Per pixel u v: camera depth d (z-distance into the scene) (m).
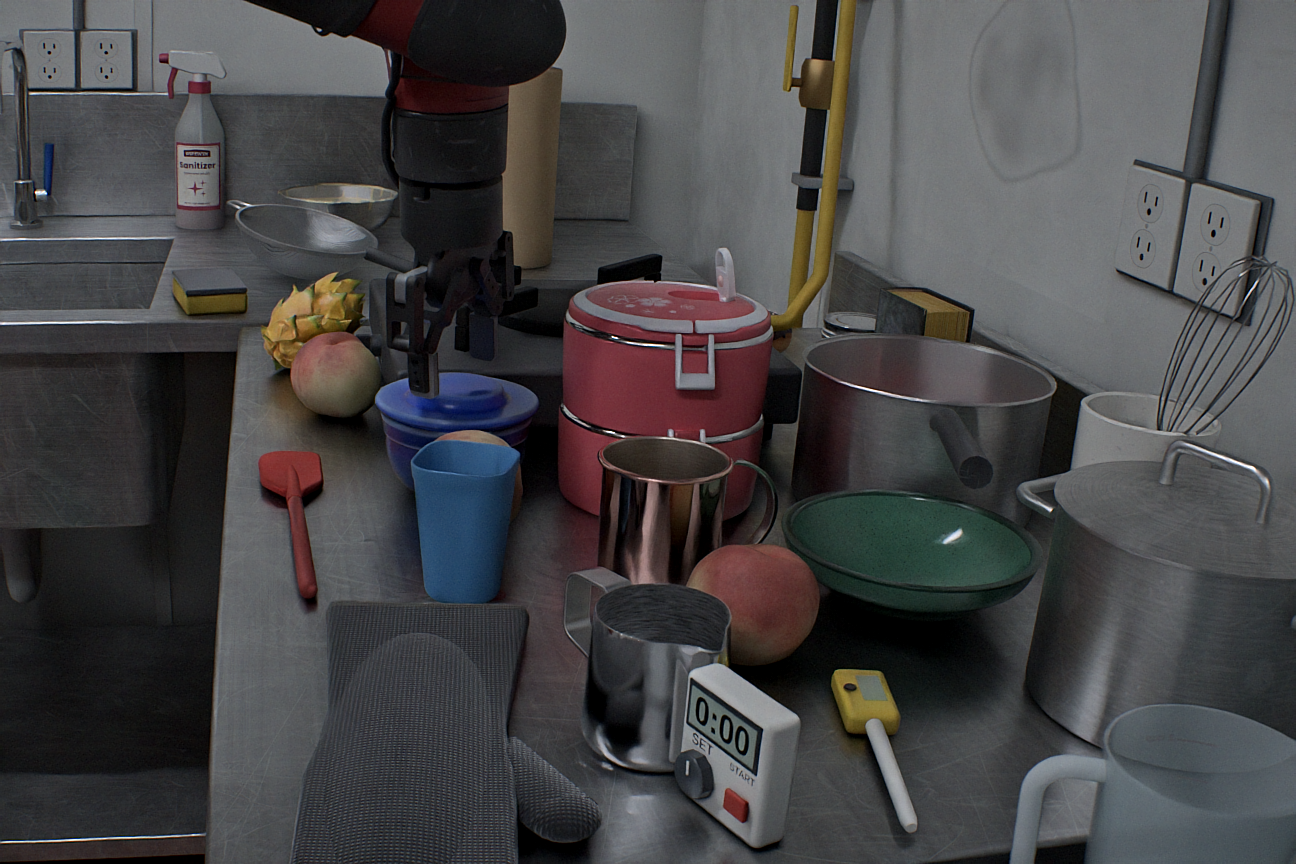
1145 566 0.743
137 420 1.625
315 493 1.082
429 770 0.674
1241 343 1.007
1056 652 0.808
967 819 0.711
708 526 0.937
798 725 0.659
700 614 0.777
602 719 0.735
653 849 0.671
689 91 2.318
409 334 0.988
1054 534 0.824
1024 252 1.315
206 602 2.429
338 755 0.687
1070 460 1.184
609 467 0.926
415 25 0.777
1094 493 0.810
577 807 0.669
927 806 0.722
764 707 0.665
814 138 1.678
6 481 1.609
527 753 0.714
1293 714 0.762
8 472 1.606
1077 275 1.226
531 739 0.761
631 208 2.367
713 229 2.256
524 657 0.852
